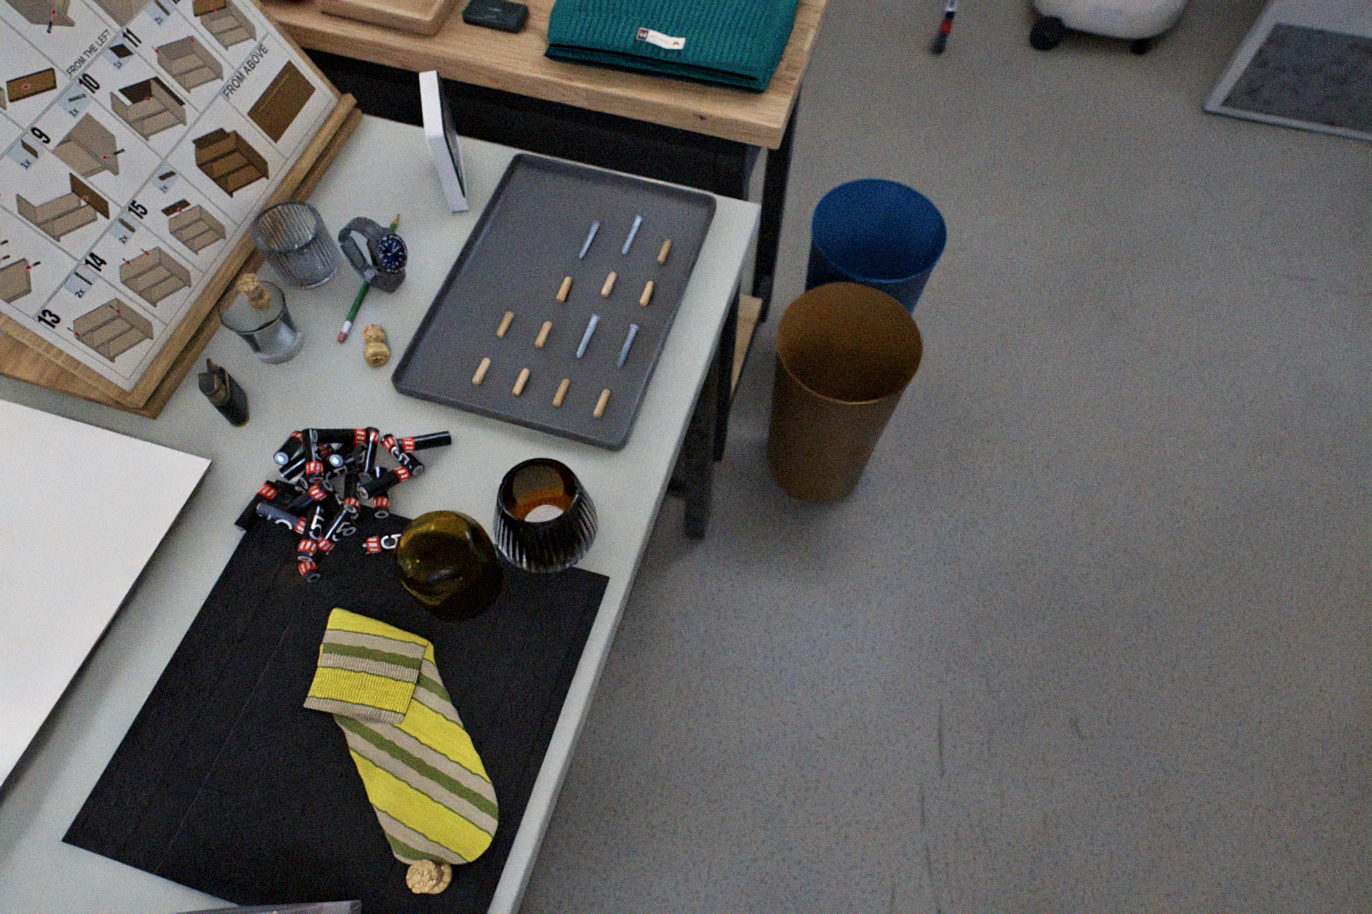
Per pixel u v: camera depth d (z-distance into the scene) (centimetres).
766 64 91.1
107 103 77.8
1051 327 190.4
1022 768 146.8
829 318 149.8
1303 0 193.8
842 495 169.5
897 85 227.2
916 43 235.1
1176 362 186.2
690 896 137.6
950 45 234.8
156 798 65.3
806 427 143.8
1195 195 209.1
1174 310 192.8
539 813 65.3
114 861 63.7
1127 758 147.6
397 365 82.2
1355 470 173.9
